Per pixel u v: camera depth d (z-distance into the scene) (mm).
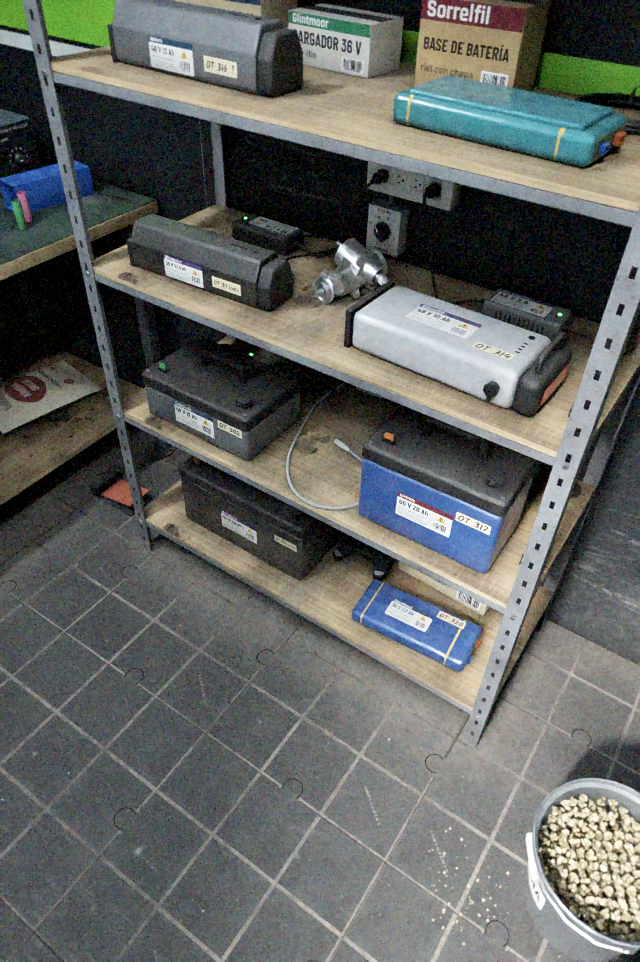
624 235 1275
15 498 2238
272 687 1765
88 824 1508
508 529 1384
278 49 1058
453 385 1176
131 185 1930
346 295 1423
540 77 1211
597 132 877
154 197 1905
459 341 1159
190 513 1964
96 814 1524
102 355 1640
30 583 1987
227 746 1647
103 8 1654
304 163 1576
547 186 863
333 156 1524
